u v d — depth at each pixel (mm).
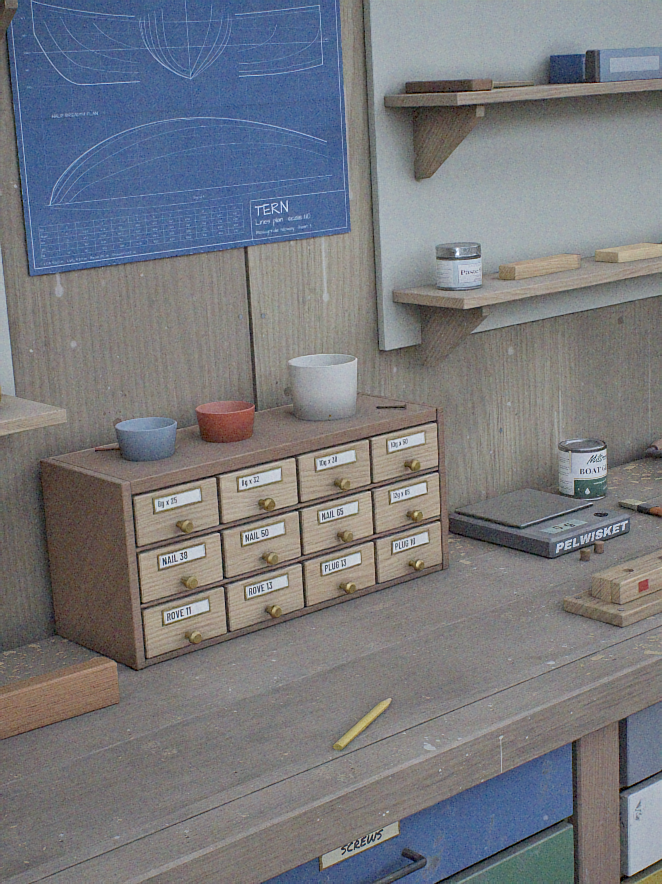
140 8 2290
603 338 3066
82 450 2307
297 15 2474
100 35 2254
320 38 2510
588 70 2707
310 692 2061
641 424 3180
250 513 2251
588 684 2039
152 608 2166
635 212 3042
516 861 2048
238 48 2411
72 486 2207
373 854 1874
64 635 2307
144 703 2054
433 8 2633
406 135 2634
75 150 2254
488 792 1993
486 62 2730
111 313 2337
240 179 2448
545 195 2873
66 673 2013
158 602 2173
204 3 2360
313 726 1954
